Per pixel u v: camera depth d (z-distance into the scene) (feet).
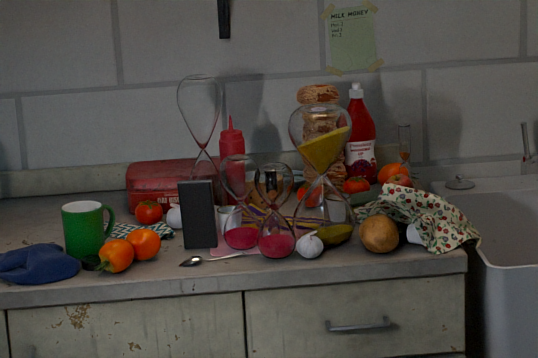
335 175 9.988
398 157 10.595
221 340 8.889
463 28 10.480
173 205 9.529
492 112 10.680
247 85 10.453
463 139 10.718
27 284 8.649
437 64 10.545
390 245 8.804
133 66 10.341
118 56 10.313
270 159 10.510
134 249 8.884
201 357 8.908
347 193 9.459
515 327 9.047
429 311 8.961
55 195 10.436
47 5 10.159
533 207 10.489
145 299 8.768
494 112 10.681
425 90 10.592
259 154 10.499
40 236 9.541
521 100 10.675
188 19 10.282
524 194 10.460
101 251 8.719
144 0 10.215
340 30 10.390
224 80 10.433
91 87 10.359
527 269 8.918
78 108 10.388
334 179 9.987
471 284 9.584
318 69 10.472
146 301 8.772
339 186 10.050
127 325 8.805
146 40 10.297
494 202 10.454
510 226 10.506
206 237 9.099
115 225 9.643
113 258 8.680
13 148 10.429
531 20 10.514
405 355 9.030
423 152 10.725
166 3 10.236
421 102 10.613
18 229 9.709
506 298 8.976
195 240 9.116
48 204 10.230
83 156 10.491
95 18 10.215
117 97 10.392
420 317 8.967
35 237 9.526
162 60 10.348
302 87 9.974
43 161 10.474
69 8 10.179
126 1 10.206
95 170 10.413
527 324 9.047
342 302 8.891
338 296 8.878
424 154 10.730
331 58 10.442
